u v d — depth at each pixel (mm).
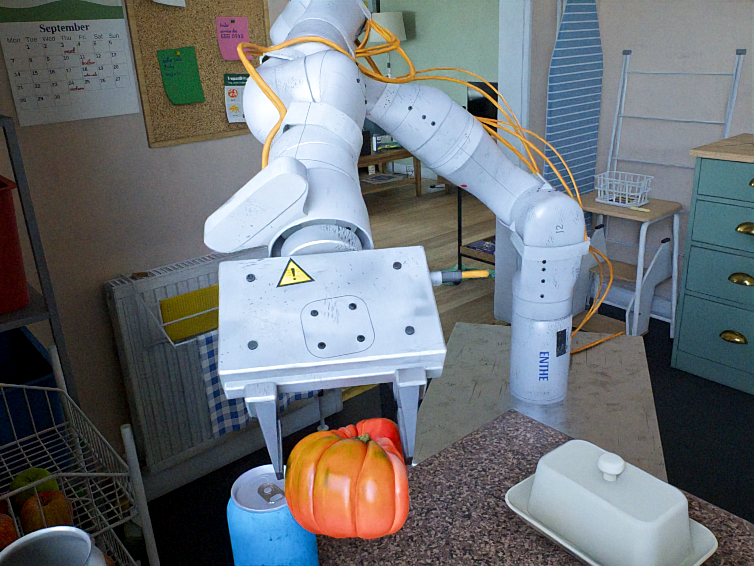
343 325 416
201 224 1981
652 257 3134
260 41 1947
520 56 2741
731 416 2364
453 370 1145
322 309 423
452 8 5582
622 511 547
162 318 1781
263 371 398
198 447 2041
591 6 2765
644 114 2978
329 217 444
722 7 2615
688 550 569
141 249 1878
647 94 2943
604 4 2984
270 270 440
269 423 385
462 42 5597
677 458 2155
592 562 554
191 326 1825
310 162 477
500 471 701
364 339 410
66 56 1625
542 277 954
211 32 1844
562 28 2685
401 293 433
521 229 946
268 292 429
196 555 1851
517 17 2702
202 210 1972
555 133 2823
